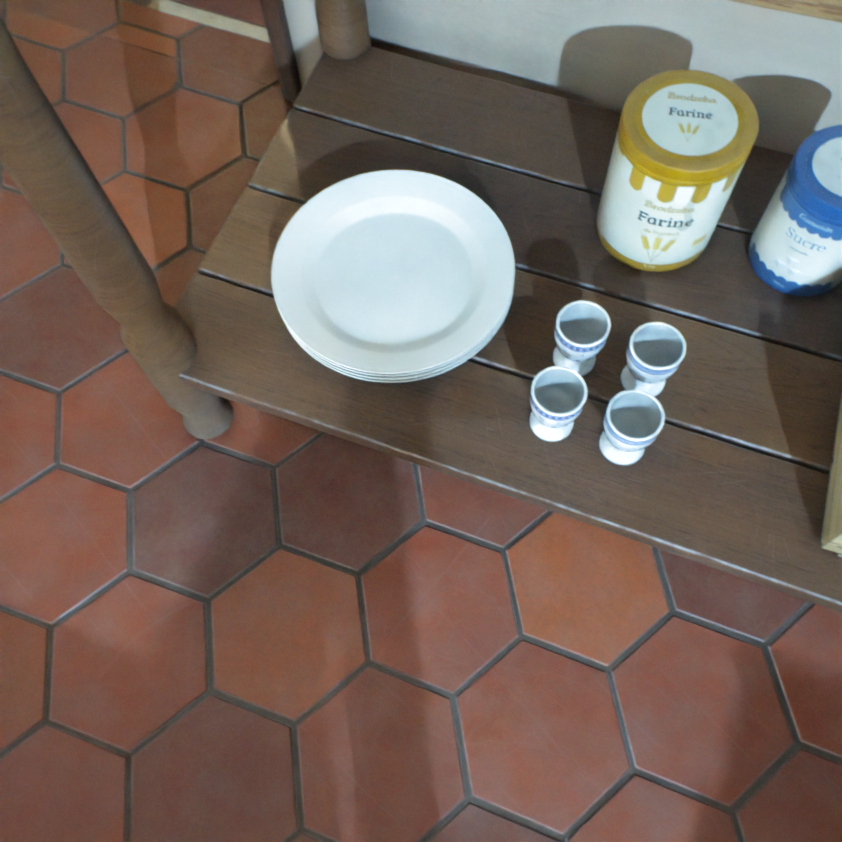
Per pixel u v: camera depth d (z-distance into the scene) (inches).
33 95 21.51
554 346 33.35
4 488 37.80
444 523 36.65
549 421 29.71
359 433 31.95
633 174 30.72
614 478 30.97
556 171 36.99
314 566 35.98
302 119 38.54
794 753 32.70
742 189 36.32
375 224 34.83
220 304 34.50
